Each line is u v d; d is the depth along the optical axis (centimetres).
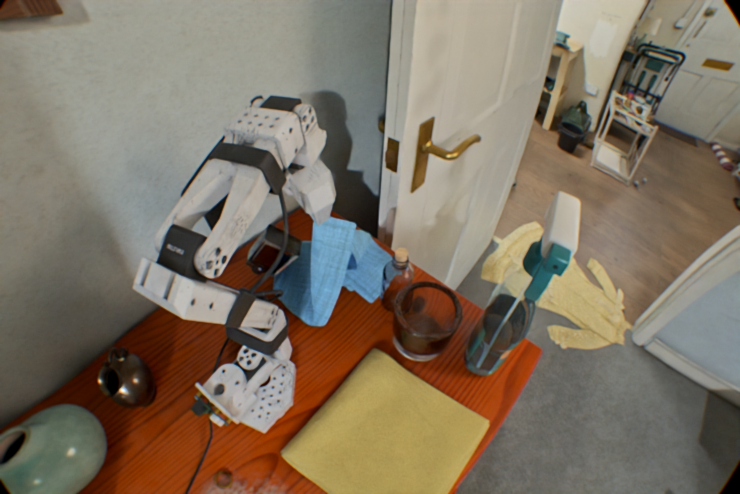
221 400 29.6
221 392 30.6
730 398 107.2
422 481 30.3
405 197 56.9
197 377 38.1
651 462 94.2
